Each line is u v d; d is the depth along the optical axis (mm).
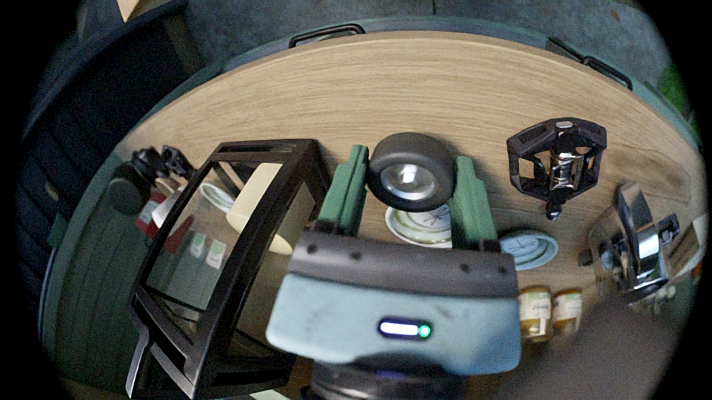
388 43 103
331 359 59
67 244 226
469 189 115
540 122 106
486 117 122
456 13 537
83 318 242
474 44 87
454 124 137
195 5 581
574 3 229
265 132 196
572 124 84
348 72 127
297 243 87
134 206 388
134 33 378
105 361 272
